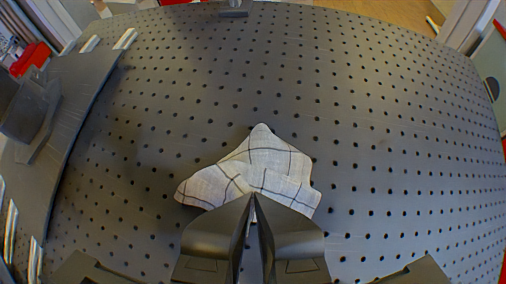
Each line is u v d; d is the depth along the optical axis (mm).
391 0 1677
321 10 309
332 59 246
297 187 161
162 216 179
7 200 206
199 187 161
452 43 379
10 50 714
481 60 230
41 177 194
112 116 257
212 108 235
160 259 155
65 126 233
